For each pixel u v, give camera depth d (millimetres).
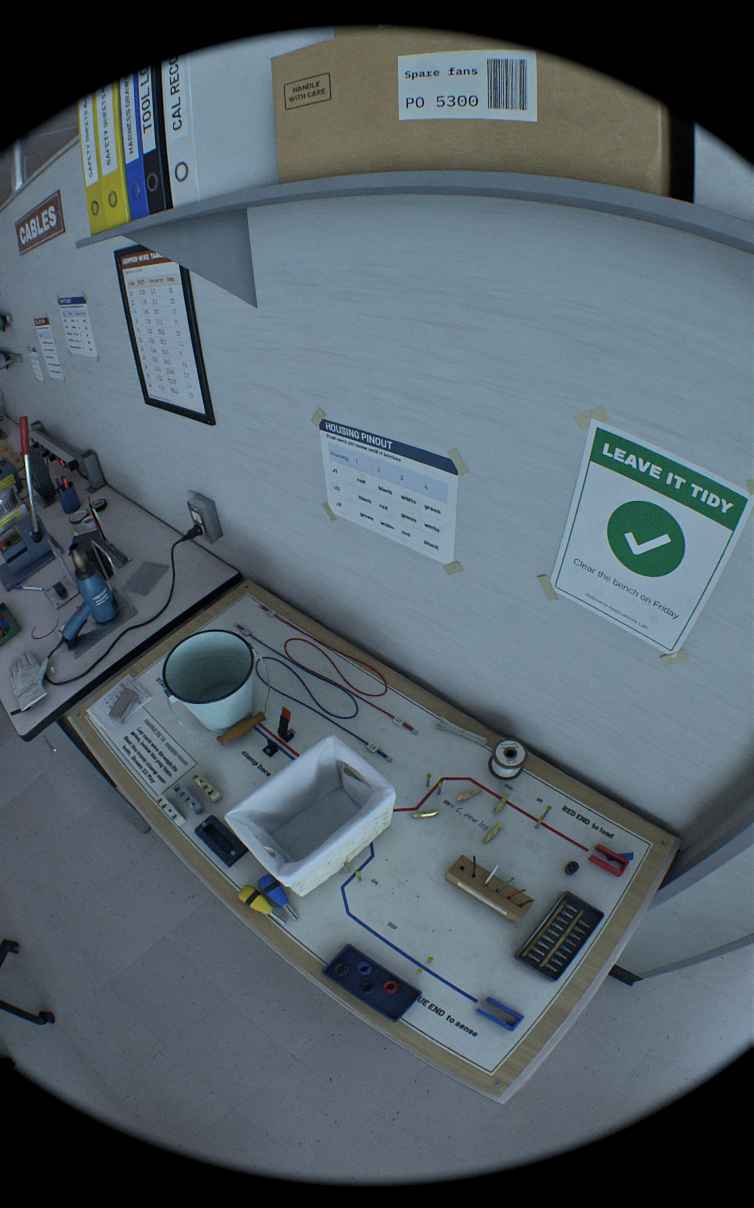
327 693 1105
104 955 1315
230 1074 1046
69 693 1145
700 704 655
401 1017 629
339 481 930
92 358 1346
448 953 708
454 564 857
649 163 174
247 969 1332
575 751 917
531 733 980
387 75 208
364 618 1146
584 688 812
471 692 1037
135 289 977
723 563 523
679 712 692
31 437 2053
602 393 519
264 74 302
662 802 820
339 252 618
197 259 651
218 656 1074
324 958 710
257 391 930
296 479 1015
